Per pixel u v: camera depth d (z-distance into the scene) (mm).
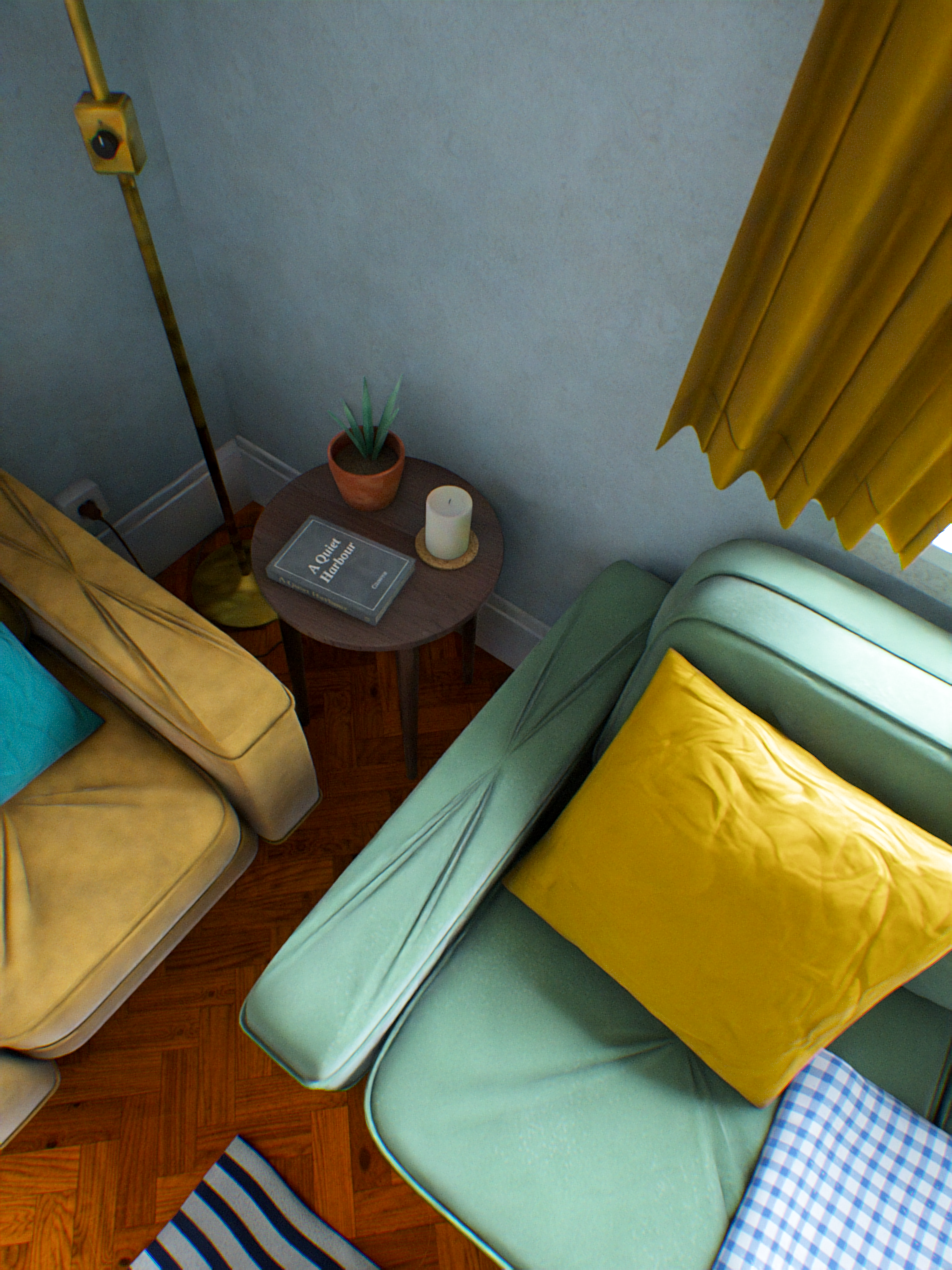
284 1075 1256
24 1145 1178
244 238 1282
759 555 952
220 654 1016
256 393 1613
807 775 772
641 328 937
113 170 966
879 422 768
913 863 730
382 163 1001
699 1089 906
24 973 928
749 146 722
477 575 1159
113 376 1413
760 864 763
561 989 957
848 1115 866
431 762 1584
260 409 1649
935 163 595
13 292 1169
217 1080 1246
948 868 723
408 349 1226
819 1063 897
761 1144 865
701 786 789
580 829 883
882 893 733
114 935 965
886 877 732
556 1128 873
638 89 747
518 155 876
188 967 1339
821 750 807
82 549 1095
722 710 805
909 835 742
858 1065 919
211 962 1346
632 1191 838
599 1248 808
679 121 745
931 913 722
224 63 1043
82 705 1081
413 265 1094
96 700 1142
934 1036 946
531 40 776
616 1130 874
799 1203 815
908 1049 934
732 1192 844
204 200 1276
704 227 803
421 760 1585
